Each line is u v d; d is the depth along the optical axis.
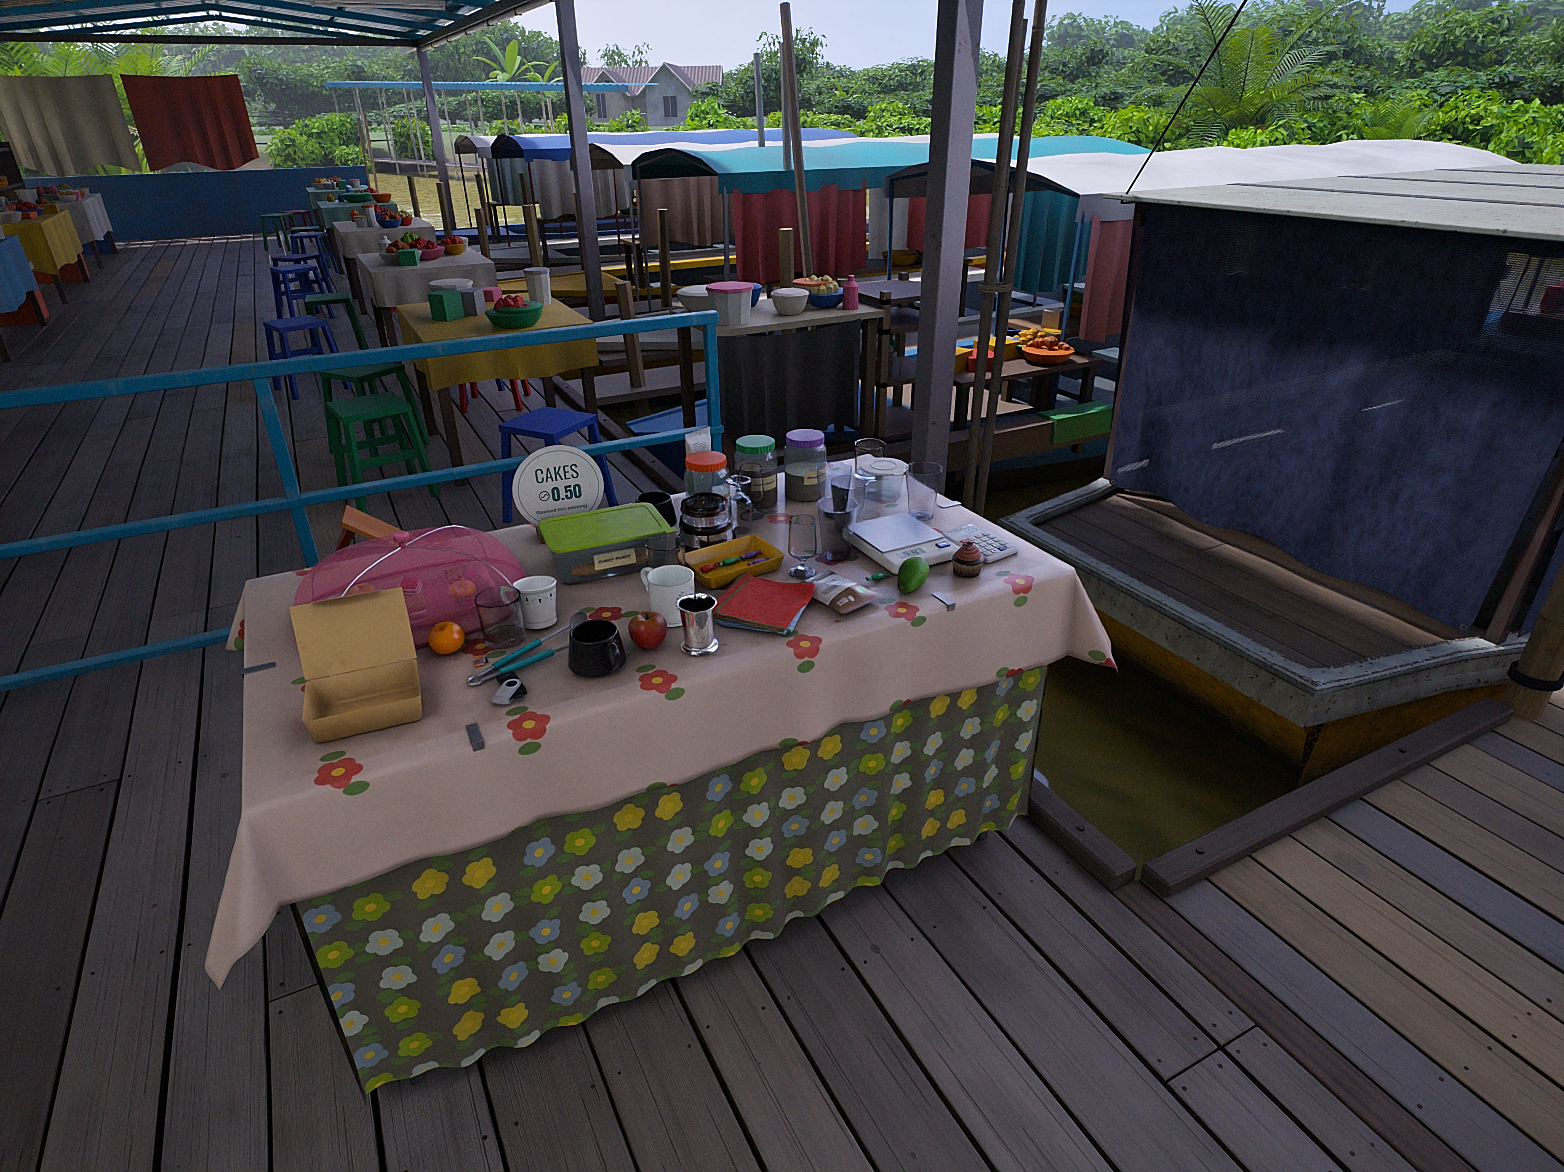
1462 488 2.878
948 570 1.860
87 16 11.215
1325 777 2.367
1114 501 4.152
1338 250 3.057
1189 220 3.534
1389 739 3.066
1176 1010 1.820
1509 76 25.069
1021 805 2.170
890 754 1.850
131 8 11.652
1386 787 2.401
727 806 1.705
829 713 1.684
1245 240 3.347
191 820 2.381
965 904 2.072
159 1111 1.672
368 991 1.487
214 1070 1.736
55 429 5.347
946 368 3.792
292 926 2.042
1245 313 3.404
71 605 3.409
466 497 4.313
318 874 1.319
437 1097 1.682
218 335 7.596
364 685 1.475
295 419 5.457
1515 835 2.240
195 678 2.950
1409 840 2.230
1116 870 2.090
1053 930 2.001
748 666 1.561
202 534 3.973
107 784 2.488
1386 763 2.413
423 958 1.504
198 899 2.116
